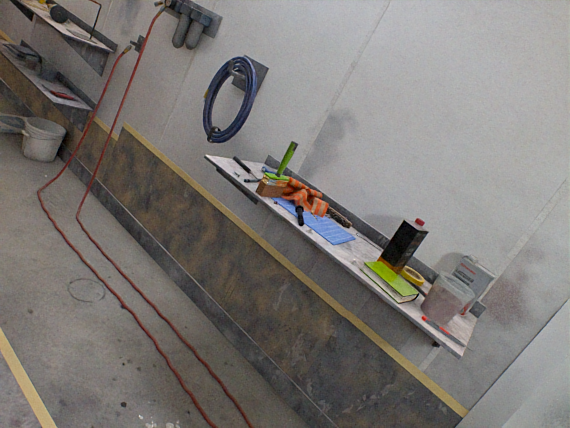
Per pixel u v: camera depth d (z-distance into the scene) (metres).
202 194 2.130
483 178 1.399
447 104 1.461
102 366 1.541
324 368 1.745
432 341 1.499
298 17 1.801
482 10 1.394
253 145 1.947
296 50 1.808
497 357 1.381
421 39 1.508
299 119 1.804
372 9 1.612
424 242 1.512
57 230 2.145
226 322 2.037
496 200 1.378
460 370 1.447
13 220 2.041
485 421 1.320
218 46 2.063
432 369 1.500
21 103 3.199
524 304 1.335
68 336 1.586
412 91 1.529
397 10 1.557
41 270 1.830
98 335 1.663
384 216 1.595
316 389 1.768
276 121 1.872
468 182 1.426
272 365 1.884
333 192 1.716
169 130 2.271
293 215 1.401
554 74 1.282
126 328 1.772
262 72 1.903
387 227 1.589
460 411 1.443
